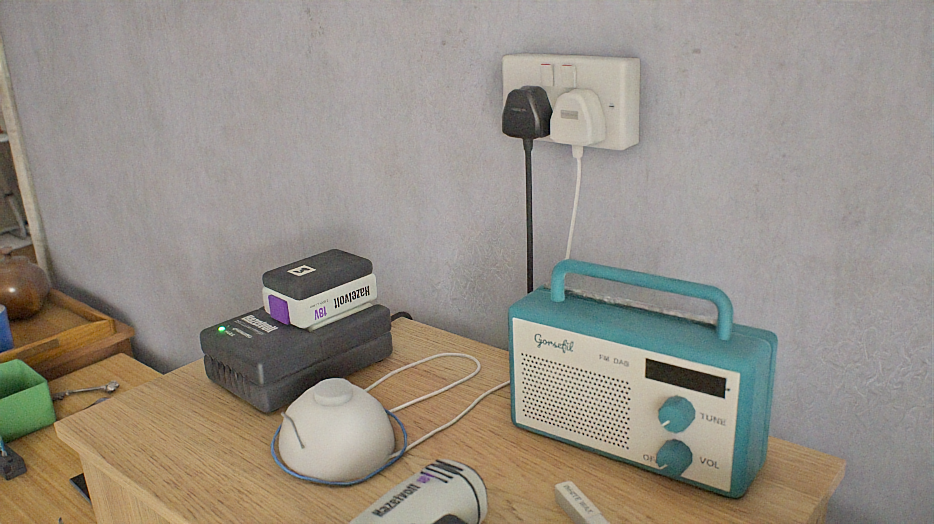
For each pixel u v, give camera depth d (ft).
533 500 2.148
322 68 3.555
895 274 2.241
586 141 2.545
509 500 2.154
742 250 2.526
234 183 4.280
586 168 2.815
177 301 5.109
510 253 3.161
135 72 4.622
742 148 2.428
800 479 2.163
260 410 2.659
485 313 3.347
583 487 2.189
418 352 2.999
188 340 5.170
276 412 2.642
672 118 2.548
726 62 2.380
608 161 2.749
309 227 3.961
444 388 2.717
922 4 1.999
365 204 3.636
